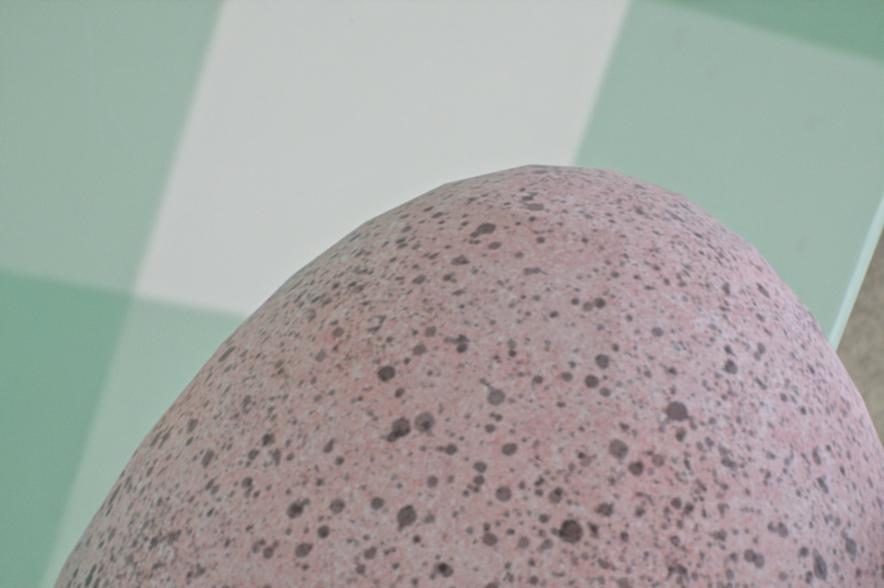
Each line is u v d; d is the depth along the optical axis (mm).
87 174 334
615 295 134
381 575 127
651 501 129
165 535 136
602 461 129
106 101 331
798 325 141
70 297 339
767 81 374
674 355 133
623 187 143
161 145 337
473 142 357
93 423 347
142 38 330
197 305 347
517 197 141
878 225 393
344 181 350
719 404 132
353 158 350
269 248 349
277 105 342
